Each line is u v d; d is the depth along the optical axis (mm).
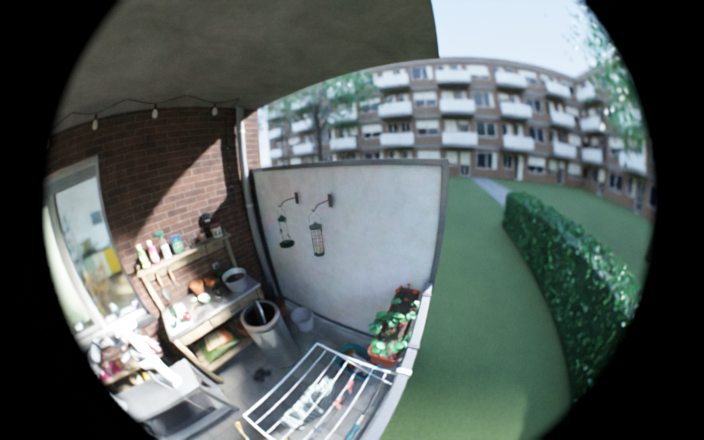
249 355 1234
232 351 1043
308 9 425
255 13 368
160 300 779
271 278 1961
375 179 1115
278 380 1009
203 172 1276
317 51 790
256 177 1742
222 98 1129
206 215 1306
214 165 1373
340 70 1079
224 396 586
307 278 1744
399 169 1025
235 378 892
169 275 927
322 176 1309
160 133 826
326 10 446
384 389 946
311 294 1803
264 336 1017
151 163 798
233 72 794
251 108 1609
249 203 1690
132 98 401
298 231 1601
